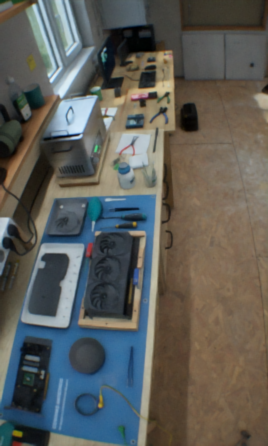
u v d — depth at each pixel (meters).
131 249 0.881
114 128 1.659
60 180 1.140
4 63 1.004
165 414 1.316
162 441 1.222
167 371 1.470
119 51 2.076
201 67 3.312
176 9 2.780
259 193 2.145
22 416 0.645
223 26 2.961
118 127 1.660
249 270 1.770
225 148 2.523
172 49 3.231
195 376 1.426
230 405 1.286
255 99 3.006
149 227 0.989
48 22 1.576
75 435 0.605
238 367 1.412
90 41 2.186
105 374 0.707
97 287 0.812
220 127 2.730
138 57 2.351
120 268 0.841
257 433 1.165
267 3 2.578
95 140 1.121
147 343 0.749
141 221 1.010
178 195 2.252
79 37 2.102
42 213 1.111
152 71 2.071
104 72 1.790
